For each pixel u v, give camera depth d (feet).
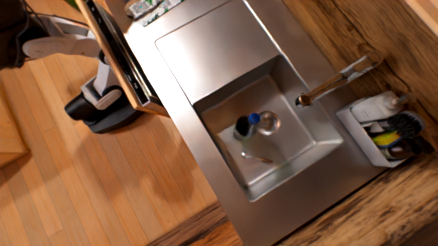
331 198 1.989
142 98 2.495
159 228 4.750
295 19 2.356
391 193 1.715
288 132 2.704
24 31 2.232
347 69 1.755
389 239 1.465
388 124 1.587
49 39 2.547
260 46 2.324
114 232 4.748
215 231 3.060
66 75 5.494
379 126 1.807
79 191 4.930
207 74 2.270
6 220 4.831
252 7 2.393
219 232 2.846
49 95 5.395
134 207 4.844
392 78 1.719
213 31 2.359
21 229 4.789
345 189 2.003
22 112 5.319
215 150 2.091
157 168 5.005
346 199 2.027
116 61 2.585
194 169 4.988
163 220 4.781
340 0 1.754
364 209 1.725
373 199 1.765
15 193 4.943
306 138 2.682
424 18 0.572
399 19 1.439
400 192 1.678
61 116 5.284
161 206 4.840
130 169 5.010
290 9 2.371
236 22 2.377
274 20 2.358
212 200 4.848
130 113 4.698
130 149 5.100
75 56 5.594
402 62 1.579
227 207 1.987
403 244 1.253
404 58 1.552
